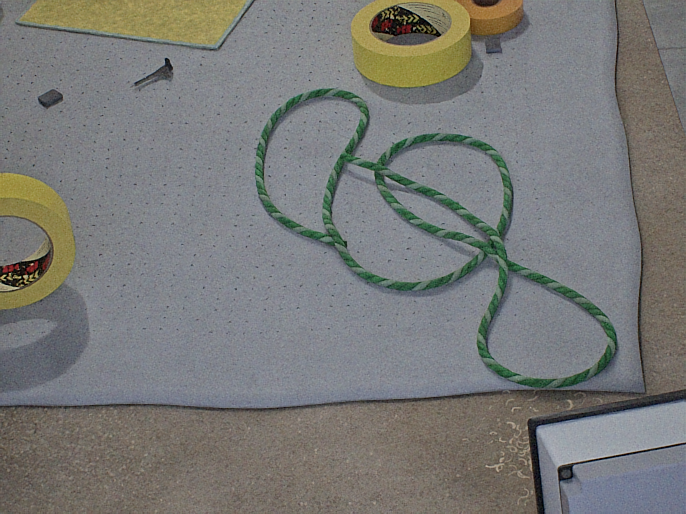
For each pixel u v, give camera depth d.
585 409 1.254
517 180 1.668
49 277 1.576
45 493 1.416
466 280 1.566
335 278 1.583
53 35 1.928
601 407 1.254
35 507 1.405
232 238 1.637
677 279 1.549
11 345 1.548
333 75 1.826
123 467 1.431
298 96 1.788
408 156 1.711
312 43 1.875
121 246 1.642
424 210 1.646
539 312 1.526
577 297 1.525
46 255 1.578
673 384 1.452
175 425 1.462
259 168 1.702
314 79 1.823
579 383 1.456
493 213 1.634
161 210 1.678
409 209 1.649
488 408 1.448
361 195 1.671
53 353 1.536
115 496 1.407
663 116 1.732
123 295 1.588
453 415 1.445
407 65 1.781
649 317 1.515
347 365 1.495
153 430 1.460
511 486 1.382
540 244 1.595
